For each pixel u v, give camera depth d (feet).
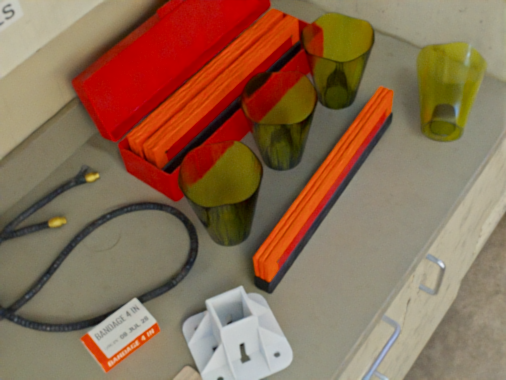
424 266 4.183
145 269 3.678
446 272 5.101
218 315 3.256
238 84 4.187
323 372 3.262
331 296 3.509
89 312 3.539
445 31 4.477
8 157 3.830
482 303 6.694
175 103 4.012
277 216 3.836
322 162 4.054
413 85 4.397
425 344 6.473
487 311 6.638
